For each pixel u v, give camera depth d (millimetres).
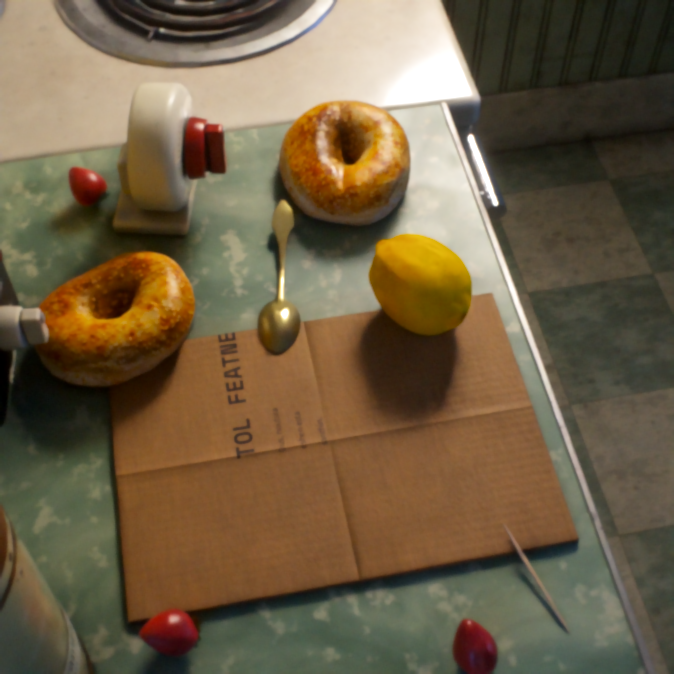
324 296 656
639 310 1784
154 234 685
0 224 690
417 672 519
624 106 1965
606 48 1849
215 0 827
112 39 802
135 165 632
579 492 577
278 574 544
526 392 610
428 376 616
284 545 554
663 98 1967
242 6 818
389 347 628
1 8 826
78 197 682
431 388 611
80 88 775
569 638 529
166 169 632
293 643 527
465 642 502
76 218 693
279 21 820
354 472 579
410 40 808
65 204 700
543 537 557
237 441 590
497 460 584
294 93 772
